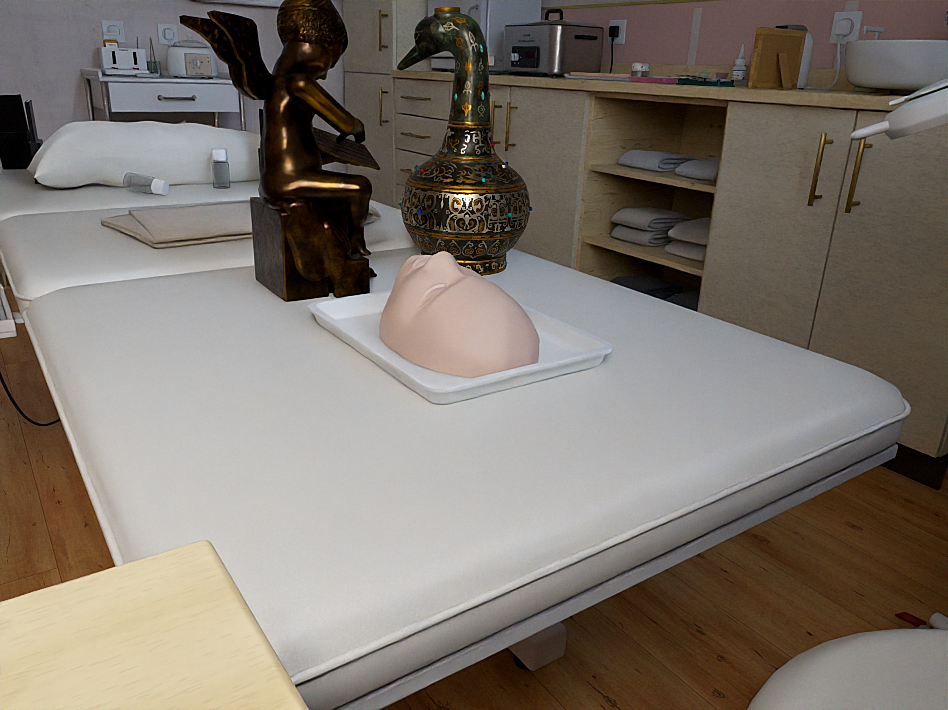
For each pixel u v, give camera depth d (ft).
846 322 5.865
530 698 3.679
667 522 1.733
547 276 3.365
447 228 3.147
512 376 2.105
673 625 4.204
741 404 2.130
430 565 1.419
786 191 6.091
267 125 2.738
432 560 1.427
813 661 1.578
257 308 2.775
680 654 3.995
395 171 11.434
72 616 0.587
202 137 5.294
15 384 6.899
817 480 2.162
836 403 2.186
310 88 2.678
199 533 1.468
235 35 2.556
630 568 1.742
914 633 1.653
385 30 10.862
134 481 1.648
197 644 0.564
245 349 2.381
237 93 10.012
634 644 4.053
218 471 1.680
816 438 2.061
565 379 2.246
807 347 6.186
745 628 4.202
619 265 8.783
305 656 1.249
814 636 4.162
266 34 11.412
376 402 2.046
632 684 3.787
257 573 1.358
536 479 1.701
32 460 5.635
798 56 6.684
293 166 2.758
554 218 8.516
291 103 2.710
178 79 9.533
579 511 1.618
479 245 3.203
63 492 5.242
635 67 8.664
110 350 2.344
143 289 2.955
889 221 5.459
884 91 6.774
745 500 1.914
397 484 1.655
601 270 8.636
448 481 1.676
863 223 5.618
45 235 3.757
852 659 1.567
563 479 1.710
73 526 4.872
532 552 1.514
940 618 3.895
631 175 7.576
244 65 2.618
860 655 1.579
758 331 6.544
